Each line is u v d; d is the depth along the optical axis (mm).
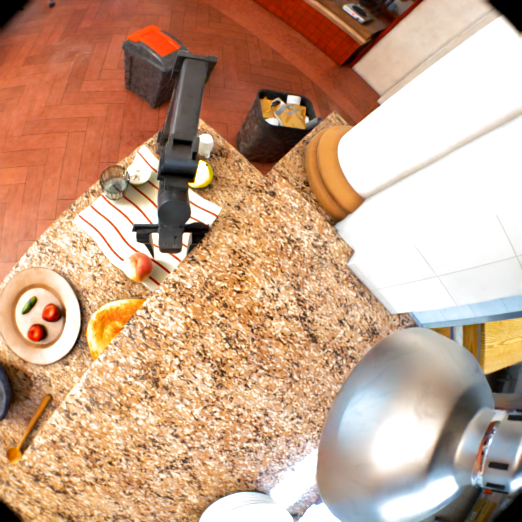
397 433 265
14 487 354
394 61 2548
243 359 621
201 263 628
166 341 570
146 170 857
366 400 306
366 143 907
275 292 679
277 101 1687
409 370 308
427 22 1945
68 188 1600
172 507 486
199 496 514
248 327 639
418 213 639
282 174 1080
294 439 623
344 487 274
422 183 732
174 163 536
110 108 1791
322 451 306
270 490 573
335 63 2834
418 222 610
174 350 572
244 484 557
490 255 452
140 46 1424
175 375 562
